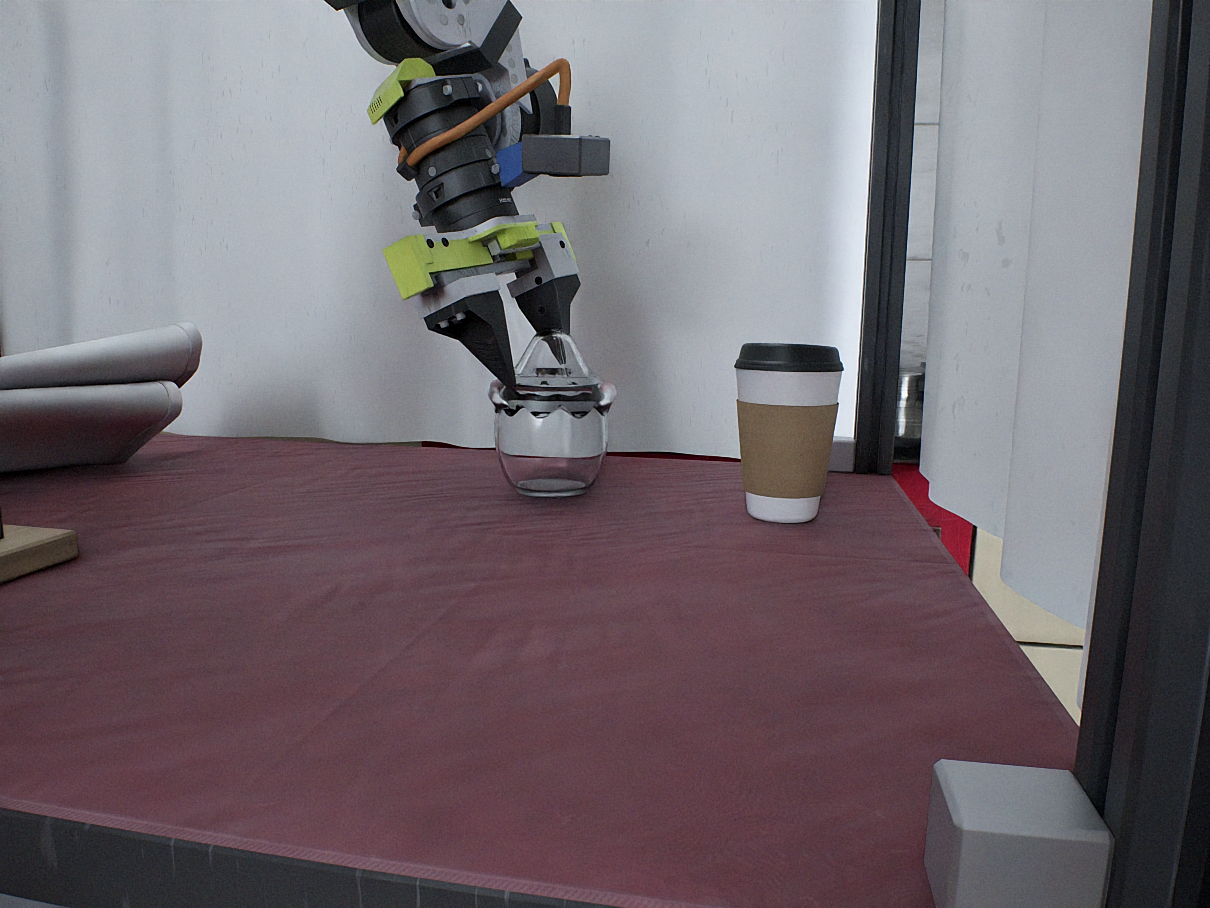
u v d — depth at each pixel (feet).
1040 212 1.276
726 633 1.133
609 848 0.664
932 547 1.589
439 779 0.759
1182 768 0.513
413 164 1.849
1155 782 0.518
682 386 2.632
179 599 1.215
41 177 2.907
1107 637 0.573
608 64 2.467
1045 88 1.264
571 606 1.228
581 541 1.586
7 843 0.694
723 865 0.645
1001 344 1.673
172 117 2.711
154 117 2.768
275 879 0.647
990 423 1.714
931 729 0.870
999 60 1.699
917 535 1.678
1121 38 1.092
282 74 2.649
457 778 0.761
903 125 2.203
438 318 1.770
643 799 0.734
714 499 1.982
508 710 0.897
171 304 2.807
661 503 1.928
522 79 1.932
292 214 2.723
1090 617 0.908
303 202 2.722
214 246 2.723
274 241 2.731
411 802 0.721
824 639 1.117
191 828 0.673
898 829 0.694
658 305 2.608
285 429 2.832
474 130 1.865
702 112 2.491
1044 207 1.264
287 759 0.785
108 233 2.868
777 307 2.481
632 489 2.079
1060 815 0.555
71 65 2.767
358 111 2.597
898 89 2.212
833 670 1.017
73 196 2.834
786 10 2.367
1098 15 1.138
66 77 2.778
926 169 4.289
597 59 2.464
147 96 2.768
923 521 1.799
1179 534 0.495
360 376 2.710
